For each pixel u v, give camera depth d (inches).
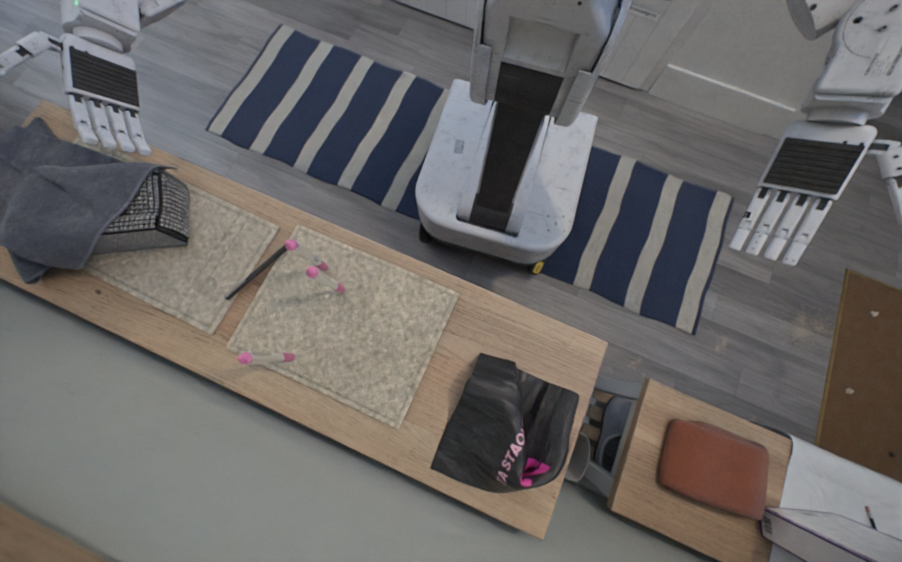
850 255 56.46
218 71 62.75
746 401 51.04
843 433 50.08
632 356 52.29
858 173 59.89
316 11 66.13
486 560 15.87
